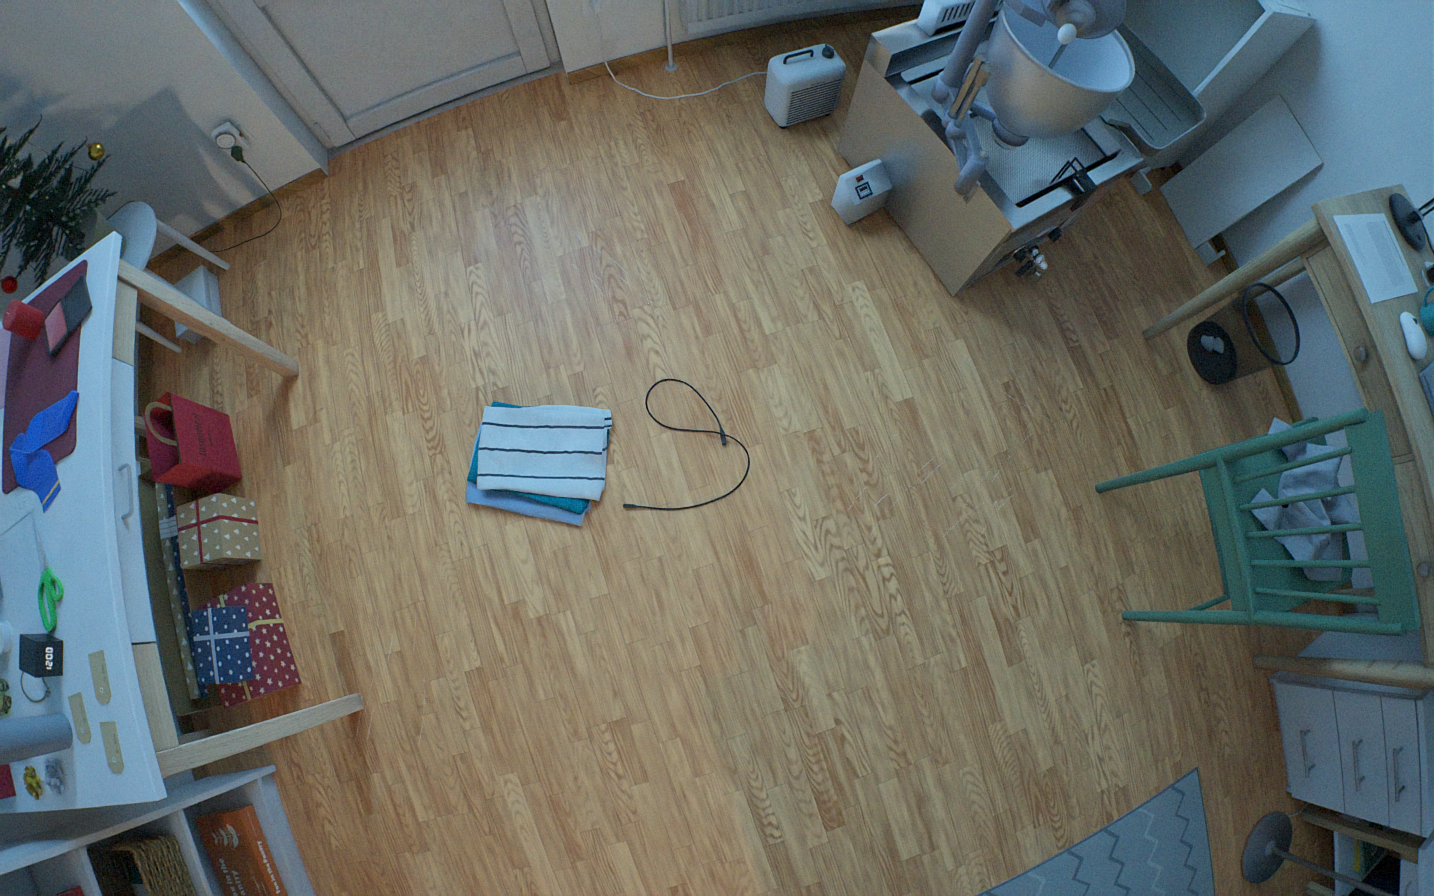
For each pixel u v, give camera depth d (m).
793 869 1.295
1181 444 1.496
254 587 1.356
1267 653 1.362
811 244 1.617
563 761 1.355
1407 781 0.794
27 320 0.762
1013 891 1.257
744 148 1.685
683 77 1.747
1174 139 1.207
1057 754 1.336
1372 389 0.846
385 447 1.513
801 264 1.604
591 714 1.379
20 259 1.040
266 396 1.548
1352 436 0.667
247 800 1.235
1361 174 0.992
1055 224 1.424
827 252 1.611
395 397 1.541
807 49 1.507
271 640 1.338
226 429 1.502
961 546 1.450
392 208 1.664
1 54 0.686
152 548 1.389
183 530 1.310
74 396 0.760
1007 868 1.277
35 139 0.948
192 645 1.357
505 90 1.750
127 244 1.207
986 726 1.358
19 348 0.796
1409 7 0.626
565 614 1.427
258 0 1.092
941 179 1.325
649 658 1.405
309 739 1.356
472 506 1.481
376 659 1.403
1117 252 1.620
